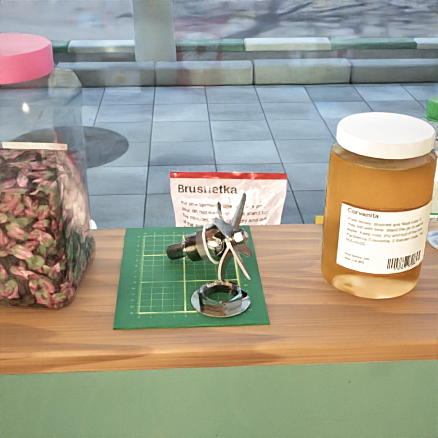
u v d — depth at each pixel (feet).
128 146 10.927
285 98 13.221
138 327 1.927
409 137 1.889
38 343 1.871
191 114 12.364
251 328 1.933
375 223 1.934
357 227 1.961
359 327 1.938
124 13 20.746
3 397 1.943
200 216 2.774
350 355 1.890
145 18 14.136
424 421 2.072
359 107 12.739
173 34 14.610
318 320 1.968
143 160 10.438
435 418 2.069
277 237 2.405
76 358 1.843
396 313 1.999
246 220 2.761
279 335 1.905
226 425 2.036
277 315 1.989
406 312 2.004
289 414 2.030
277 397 1.998
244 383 1.968
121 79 13.802
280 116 12.275
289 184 9.665
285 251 2.318
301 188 9.546
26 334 1.906
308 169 10.142
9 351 1.840
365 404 2.029
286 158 10.520
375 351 1.888
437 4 22.186
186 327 1.936
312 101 13.056
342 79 14.055
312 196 9.317
